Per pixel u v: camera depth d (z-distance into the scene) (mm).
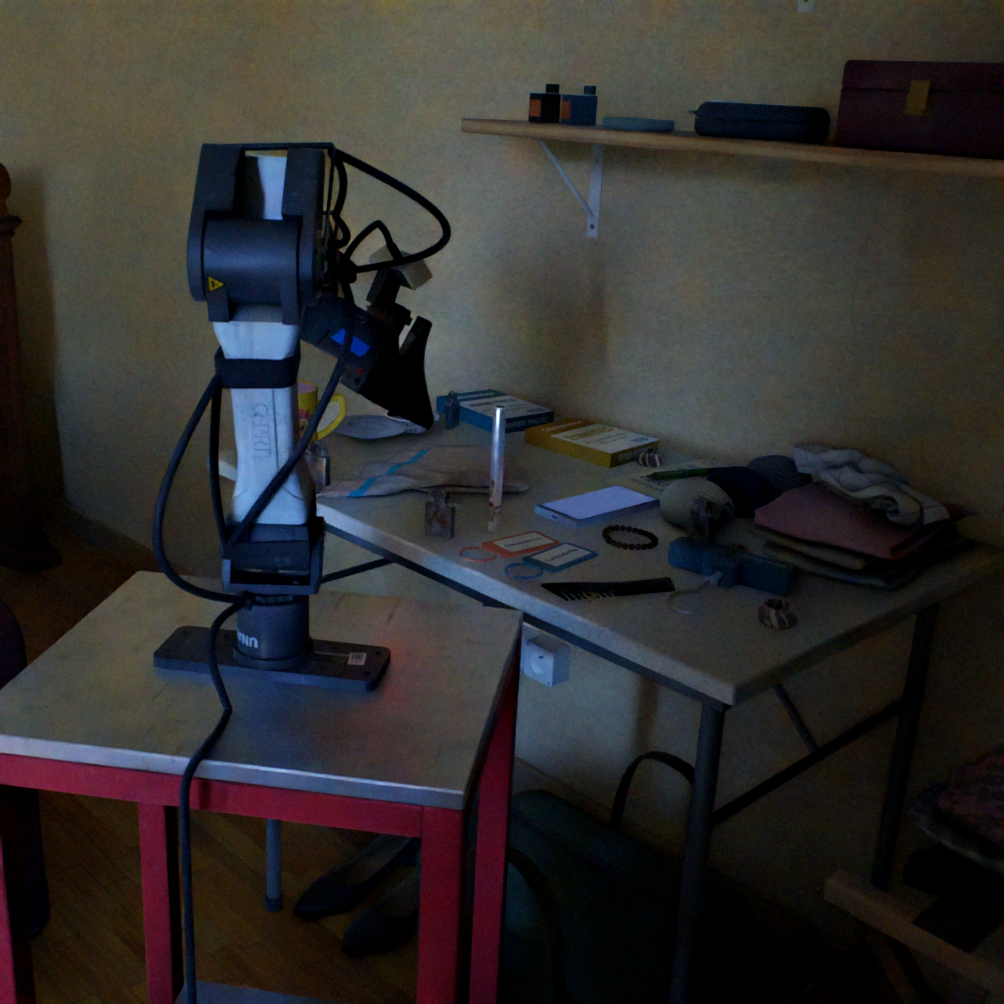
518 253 1937
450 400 1799
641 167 1732
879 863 1565
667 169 1701
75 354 3125
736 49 1587
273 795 928
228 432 2667
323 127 2227
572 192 1833
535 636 2063
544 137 1607
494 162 1936
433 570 1334
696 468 1679
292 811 931
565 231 1858
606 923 1504
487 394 1929
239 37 2357
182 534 2905
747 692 1079
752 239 1625
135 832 2033
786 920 1794
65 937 1780
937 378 1478
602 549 1366
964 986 1359
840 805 1701
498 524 1404
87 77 2806
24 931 1033
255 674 1053
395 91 2069
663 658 1117
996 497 1454
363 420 1760
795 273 1589
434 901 936
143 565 3054
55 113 2951
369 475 1569
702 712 1163
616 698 1974
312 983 1715
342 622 1174
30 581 2998
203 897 1882
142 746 941
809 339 1593
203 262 884
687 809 1910
